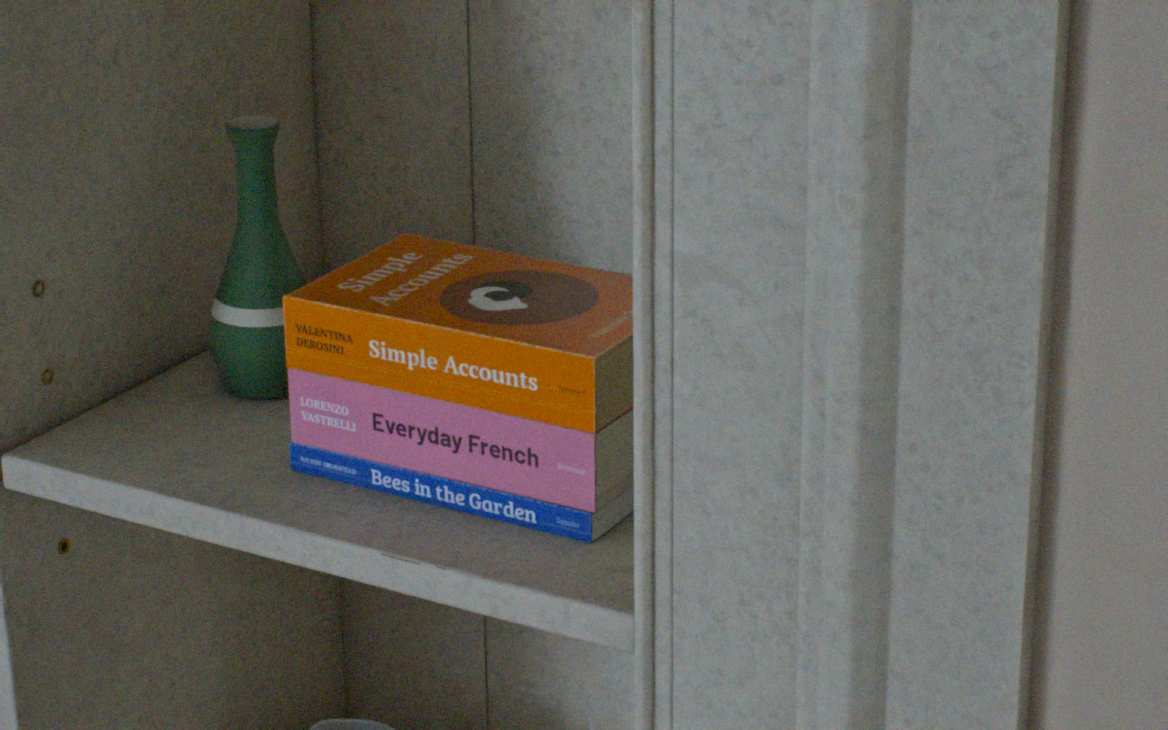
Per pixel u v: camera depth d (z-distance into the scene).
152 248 1.436
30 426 1.374
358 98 1.529
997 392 1.020
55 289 1.371
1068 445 1.026
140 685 1.499
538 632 1.594
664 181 1.075
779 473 1.094
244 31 1.473
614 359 1.226
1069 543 1.040
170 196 1.442
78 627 1.440
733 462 1.104
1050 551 1.046
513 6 1.452
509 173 1.491
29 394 1.369
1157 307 0.987
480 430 1.255
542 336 1.236
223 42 1.458
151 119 1.415
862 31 0.984
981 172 0.992
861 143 1.000
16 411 1.362
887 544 1.067
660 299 1.096
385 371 1.273
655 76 1.061
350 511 1.280
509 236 1.506
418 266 1.330
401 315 1.264
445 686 1.648
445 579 1.221
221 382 1.440
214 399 1.417
